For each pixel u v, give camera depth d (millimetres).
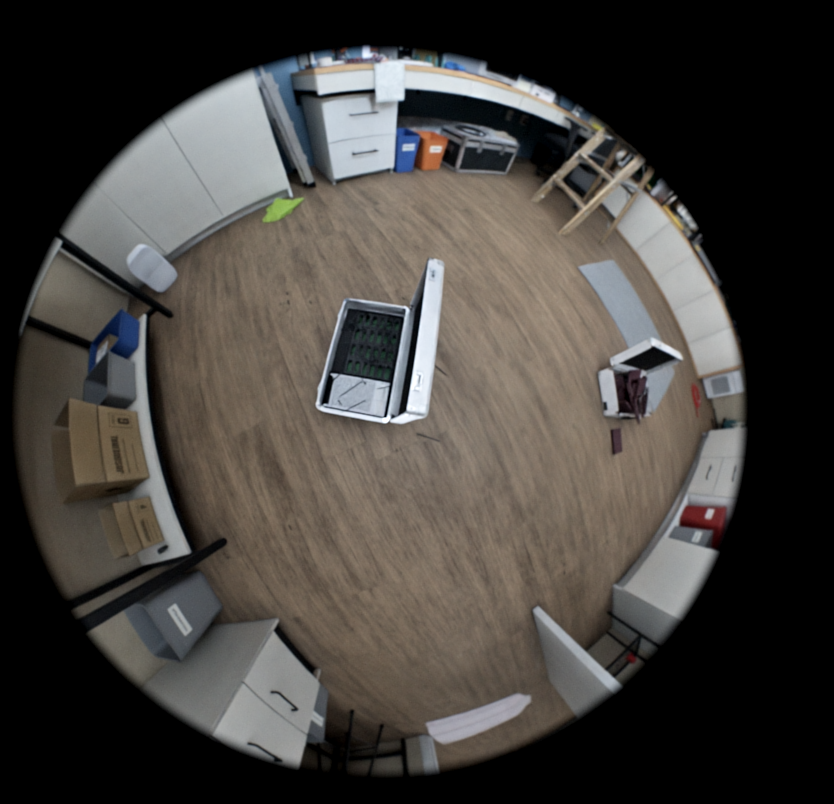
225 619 645
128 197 374
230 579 684
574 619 631
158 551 507
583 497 739
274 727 221
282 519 733
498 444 776
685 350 895
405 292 865
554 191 1104
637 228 856
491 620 661
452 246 914
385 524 735
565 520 726
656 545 592
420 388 433
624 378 783
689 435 776
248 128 439
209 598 619
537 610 631
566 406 799
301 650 634
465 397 801
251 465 760
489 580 695
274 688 362
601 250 990
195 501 732
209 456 762
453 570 706
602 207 777
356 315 803
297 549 716
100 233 397
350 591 692
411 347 667
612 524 712
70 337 431
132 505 488
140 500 533
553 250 945
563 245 961
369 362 778
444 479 758
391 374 770
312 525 731
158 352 832
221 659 397
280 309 853
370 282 872
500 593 683
